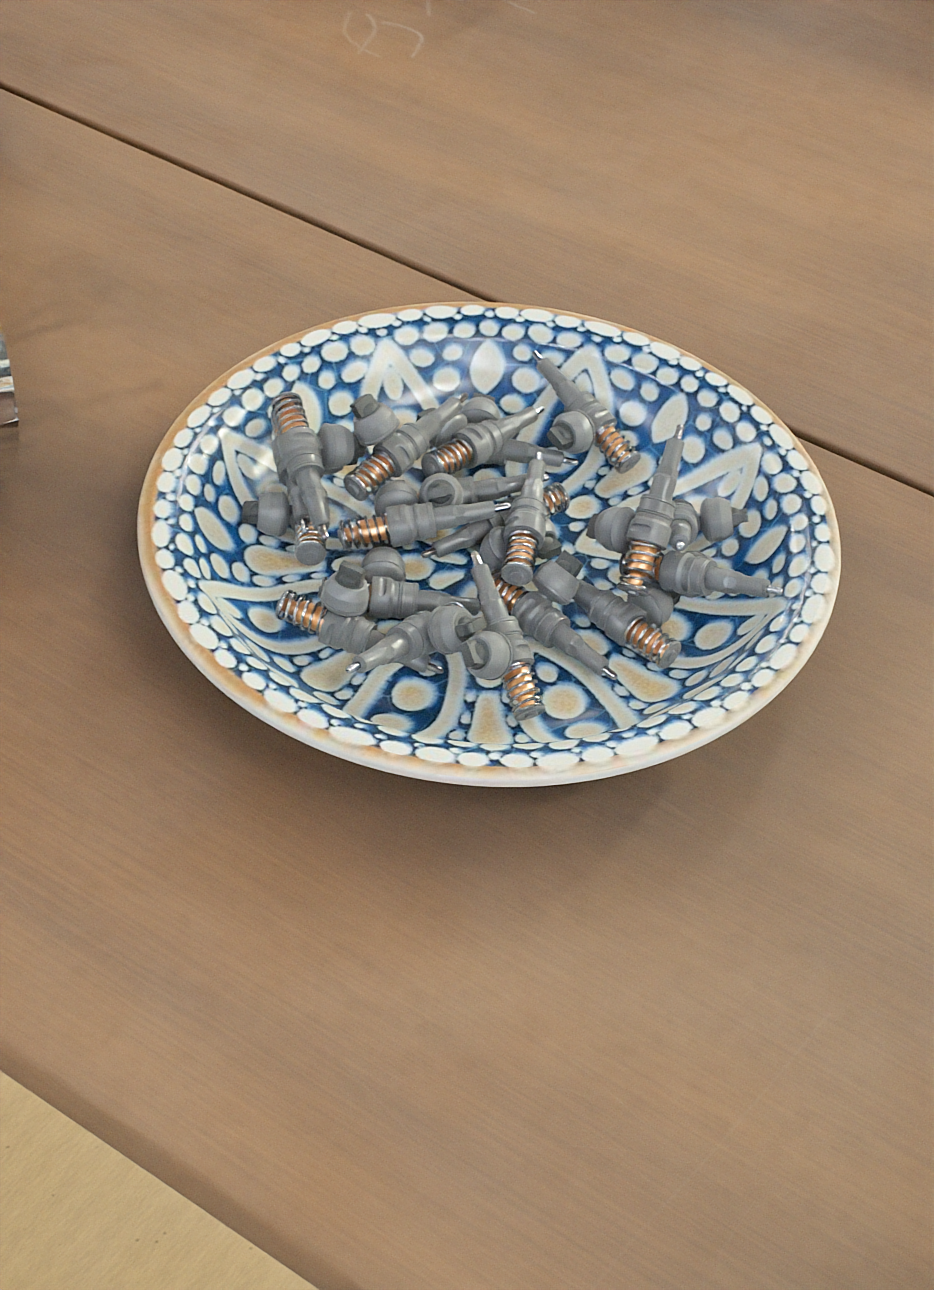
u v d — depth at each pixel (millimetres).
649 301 653
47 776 492
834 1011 454
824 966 463
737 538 552
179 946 458
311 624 516
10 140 702
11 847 476
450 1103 432
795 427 609
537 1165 422
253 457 560
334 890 472
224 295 642
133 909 465
